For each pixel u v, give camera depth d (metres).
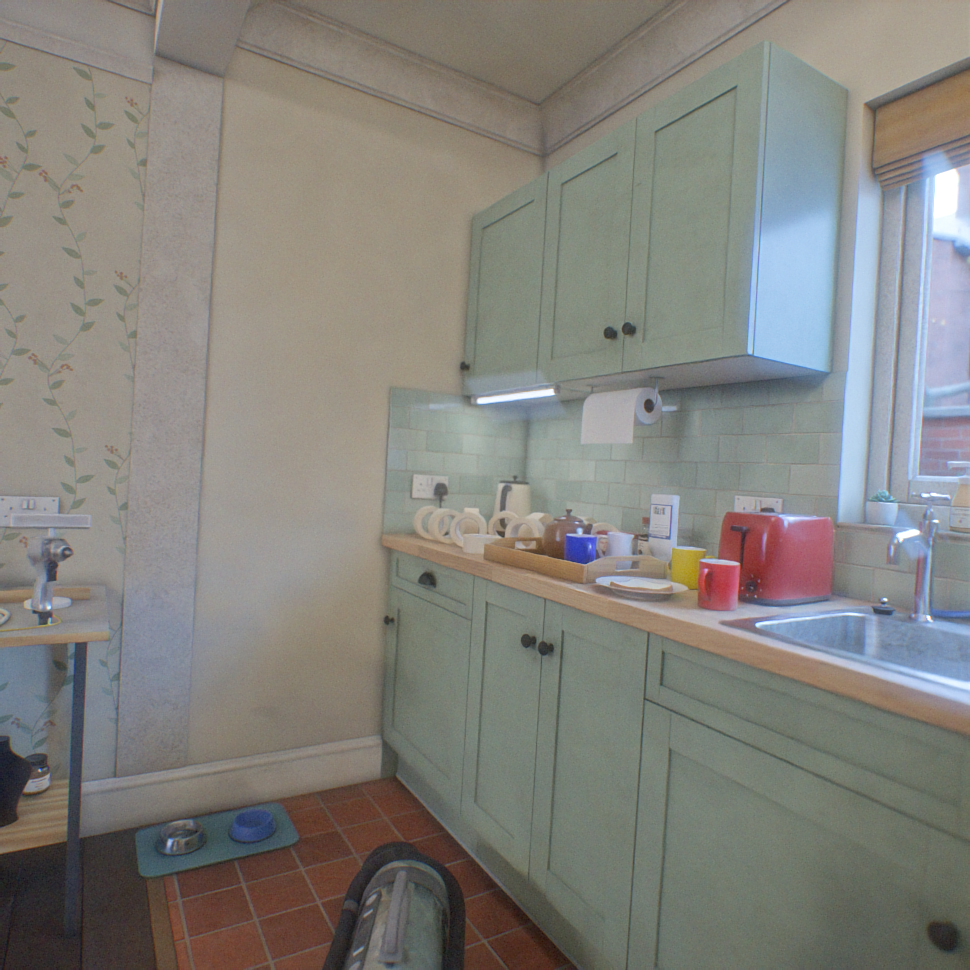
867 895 0.930
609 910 1.367
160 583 2.036
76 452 1.912
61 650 1.911
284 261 2.197
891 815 0.901
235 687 2.170
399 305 2.416
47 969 1.434
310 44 2.173
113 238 1.937
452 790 1.961
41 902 1.648
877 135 1.575
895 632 1.289
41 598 1.444
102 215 1.920
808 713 1.021
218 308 2.097
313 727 2.312
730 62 1.517
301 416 2.247
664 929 1.248
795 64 1.494
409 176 2.416
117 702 1.992
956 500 1.387
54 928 1.561
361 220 2.328
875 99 1.553
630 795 1.331
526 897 1.728
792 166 1.501
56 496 1.890
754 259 1.446
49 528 1.630
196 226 2.048
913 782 0.886
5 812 1.610
